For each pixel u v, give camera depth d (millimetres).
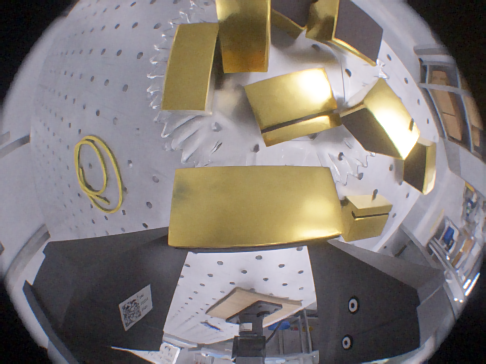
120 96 157
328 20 58
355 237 190
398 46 381
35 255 318
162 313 59
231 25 67
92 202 235
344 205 204
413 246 1135
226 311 357
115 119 178
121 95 156
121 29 100
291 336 1823
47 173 224
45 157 201
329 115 122
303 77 109
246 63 97
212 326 459
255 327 297
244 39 78
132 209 238
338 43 72
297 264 269
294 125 130
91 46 101
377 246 252
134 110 167
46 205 291
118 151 194
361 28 53
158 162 199
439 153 703
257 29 69
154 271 58
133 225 255
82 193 236
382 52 96
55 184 238
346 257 56
